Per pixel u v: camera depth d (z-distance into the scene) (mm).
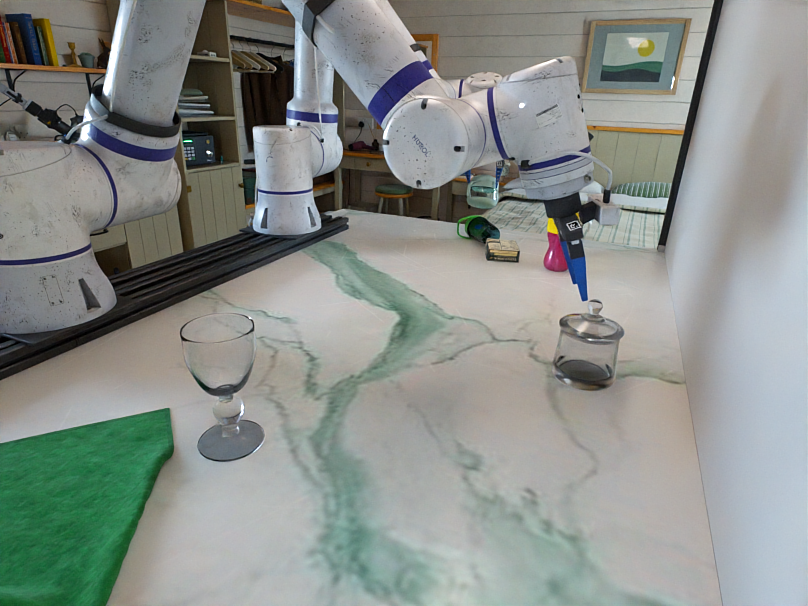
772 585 364
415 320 1014
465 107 610
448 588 464
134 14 789
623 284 1250
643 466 628
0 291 800
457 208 4372
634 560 498
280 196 1390
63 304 828
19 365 785
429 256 1420
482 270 1319
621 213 3063
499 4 3703
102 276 908
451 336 951
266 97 3931
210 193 3273
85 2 2785
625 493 583
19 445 627
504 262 1389
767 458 418
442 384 792
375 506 554
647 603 456
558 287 1217
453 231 1691
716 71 1163
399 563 487
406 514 545
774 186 545
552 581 474
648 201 3204
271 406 723
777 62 633
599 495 579
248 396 745
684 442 674
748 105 753
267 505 551
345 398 748
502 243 1429
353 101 4451
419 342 924
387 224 1755
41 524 515
